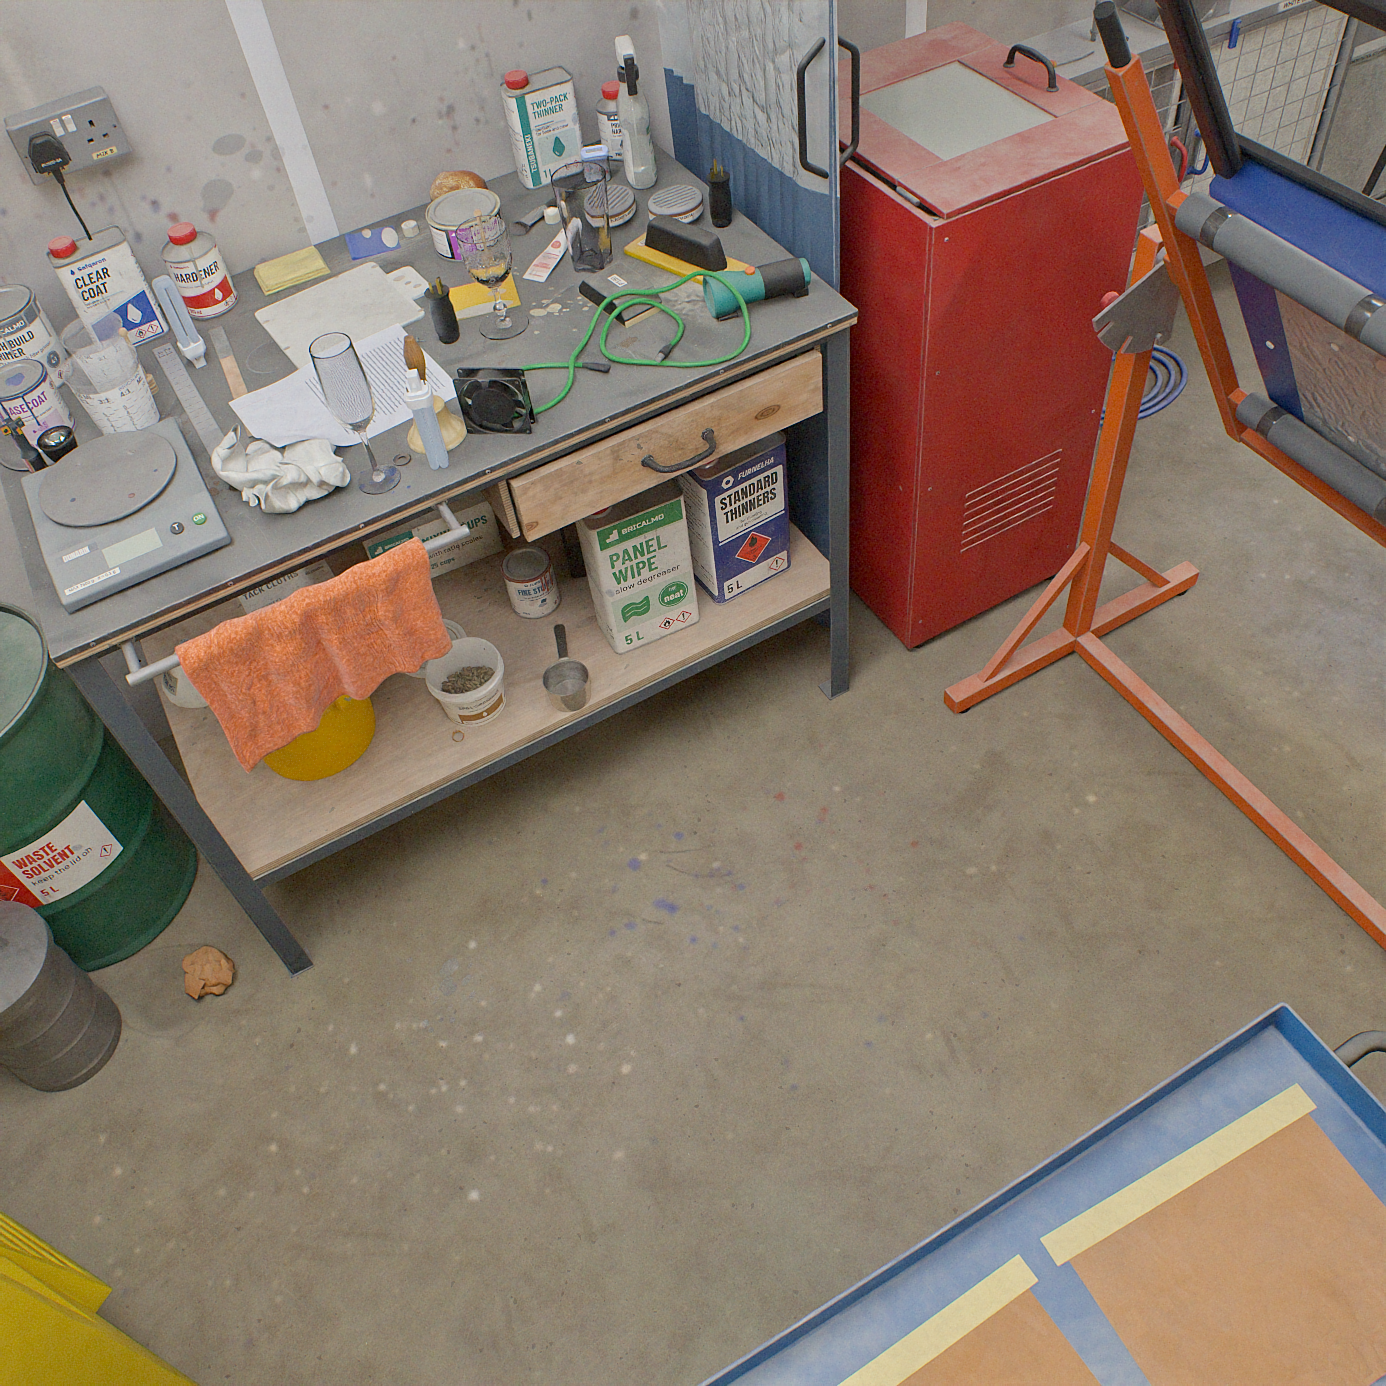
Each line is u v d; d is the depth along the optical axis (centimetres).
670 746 246.8
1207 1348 91.4
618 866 230.6
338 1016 216.6
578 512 180.4
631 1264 186.5
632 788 241.3
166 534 158.6
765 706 250.9
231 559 159.4
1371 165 324.1
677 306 185.2
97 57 172.2
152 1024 218.7
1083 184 189.5
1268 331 180.5
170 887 229.8
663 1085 203.7
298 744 199.6
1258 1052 105.3
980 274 191.4
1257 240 154.0
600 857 232.2
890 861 226.1
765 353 177.3
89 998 208.7
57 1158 204.5
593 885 228.6
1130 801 229.3
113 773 211.3
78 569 155.8
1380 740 232.4
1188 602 257.9
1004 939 214.4
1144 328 188.4
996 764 237.1
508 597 232.0
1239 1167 99.5
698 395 179.1
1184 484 279.6
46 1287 155.7
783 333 178.6
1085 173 188.1
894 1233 185.9
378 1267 189.4
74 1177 202.3
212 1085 210.5
